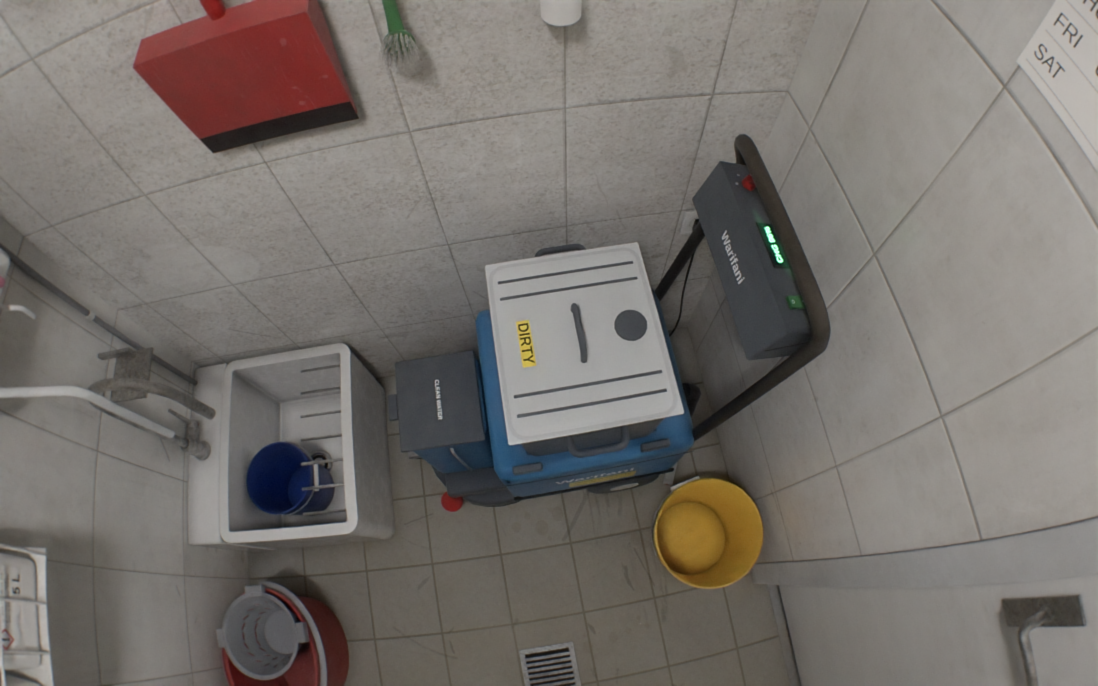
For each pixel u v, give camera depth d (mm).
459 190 966
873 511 799
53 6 427
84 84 545
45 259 800
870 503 807
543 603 1390
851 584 870
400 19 598
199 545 1142
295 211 913
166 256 923
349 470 1231
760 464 1288
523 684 1289
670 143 954
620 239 1217
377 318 1329
